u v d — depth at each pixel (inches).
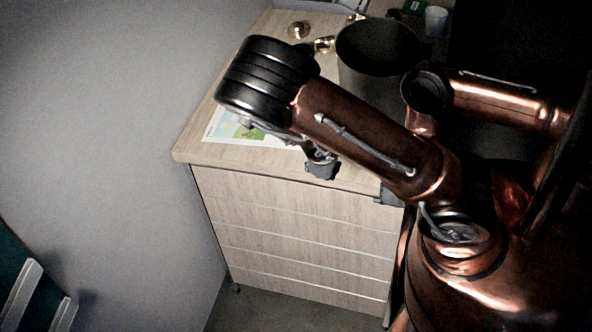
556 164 25.43
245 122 20.54
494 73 102.66
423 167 23.14
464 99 31.33
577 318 32.54
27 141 29.78
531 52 106.83
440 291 34.66
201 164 51.73
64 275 39.38
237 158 49.83
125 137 42.22
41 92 29.18
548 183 27.03
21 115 28.15
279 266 69.93
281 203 55.80
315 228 58.64
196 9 45.16
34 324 36.10
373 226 54.91
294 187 52.38
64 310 37.08
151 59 41.34
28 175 31.19
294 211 56.53
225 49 55.57
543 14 115.25
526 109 29.58
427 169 23.23
